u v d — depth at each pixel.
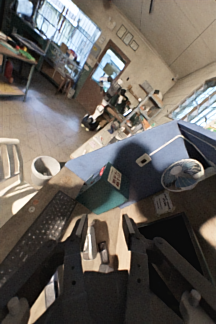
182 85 2.018
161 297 0.241
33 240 0.368
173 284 0.062
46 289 0.302
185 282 0.054
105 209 0.589
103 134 1.424
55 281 0.335
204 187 0.436
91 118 2.660
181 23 1.354
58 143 1.812
